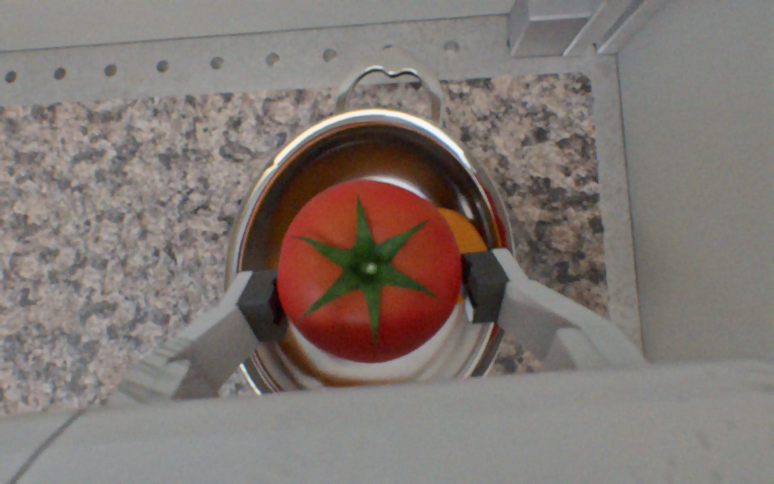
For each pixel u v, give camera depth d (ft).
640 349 0.637
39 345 0.744
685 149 0.533
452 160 0.574
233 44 0.788
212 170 0.749
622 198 0.669
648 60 0.610
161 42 0.807
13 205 0.787
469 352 0.554
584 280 0.651
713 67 0.484
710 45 0.488
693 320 0.524
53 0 0.683
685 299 0.538
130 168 0.769
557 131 0.686
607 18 0.596
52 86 0.823
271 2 0.693
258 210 0.590
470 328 0.587
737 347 0.455
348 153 0.657
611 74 0.697
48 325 0.747
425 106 0.718
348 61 0.756
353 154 0.662
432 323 0.246
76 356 0.733
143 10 0.712
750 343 0.438
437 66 0.735
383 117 0.572
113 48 0.818
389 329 0.235
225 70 0.783
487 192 0.543
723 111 0.470
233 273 0.568
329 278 0.239
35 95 0.825
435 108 0.563
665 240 0.577
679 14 0.541
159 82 0.796
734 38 0.453
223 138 0.755
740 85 0.445
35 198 0.784
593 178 0.669
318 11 0.719
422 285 0.234
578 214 0.665
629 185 0.666
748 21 0.434
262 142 0.745
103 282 0.745
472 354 0.539
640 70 0.631
